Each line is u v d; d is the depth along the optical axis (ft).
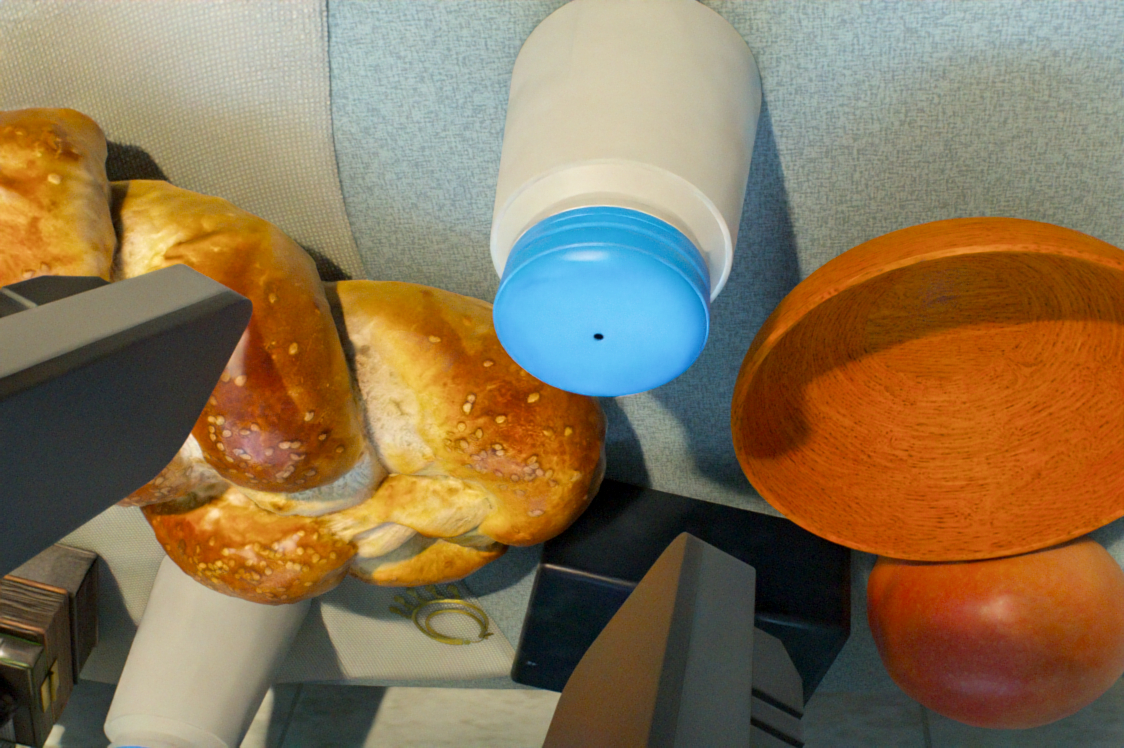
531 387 0.996
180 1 0.885
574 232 0.626
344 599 1.467
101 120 0.976
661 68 0.753
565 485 1.025
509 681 1.578
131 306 0.266
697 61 0.780
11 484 0.232
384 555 1.110
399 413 1.002
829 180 0.956
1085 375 1.004
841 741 1.646
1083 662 1.032
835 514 1.042
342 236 1.042
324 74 0.925
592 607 1.158
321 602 1.477
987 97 0.887
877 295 1.003
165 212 0.915
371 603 1.467
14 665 1.305
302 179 1.002
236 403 0.893
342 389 0.947
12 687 1.347
